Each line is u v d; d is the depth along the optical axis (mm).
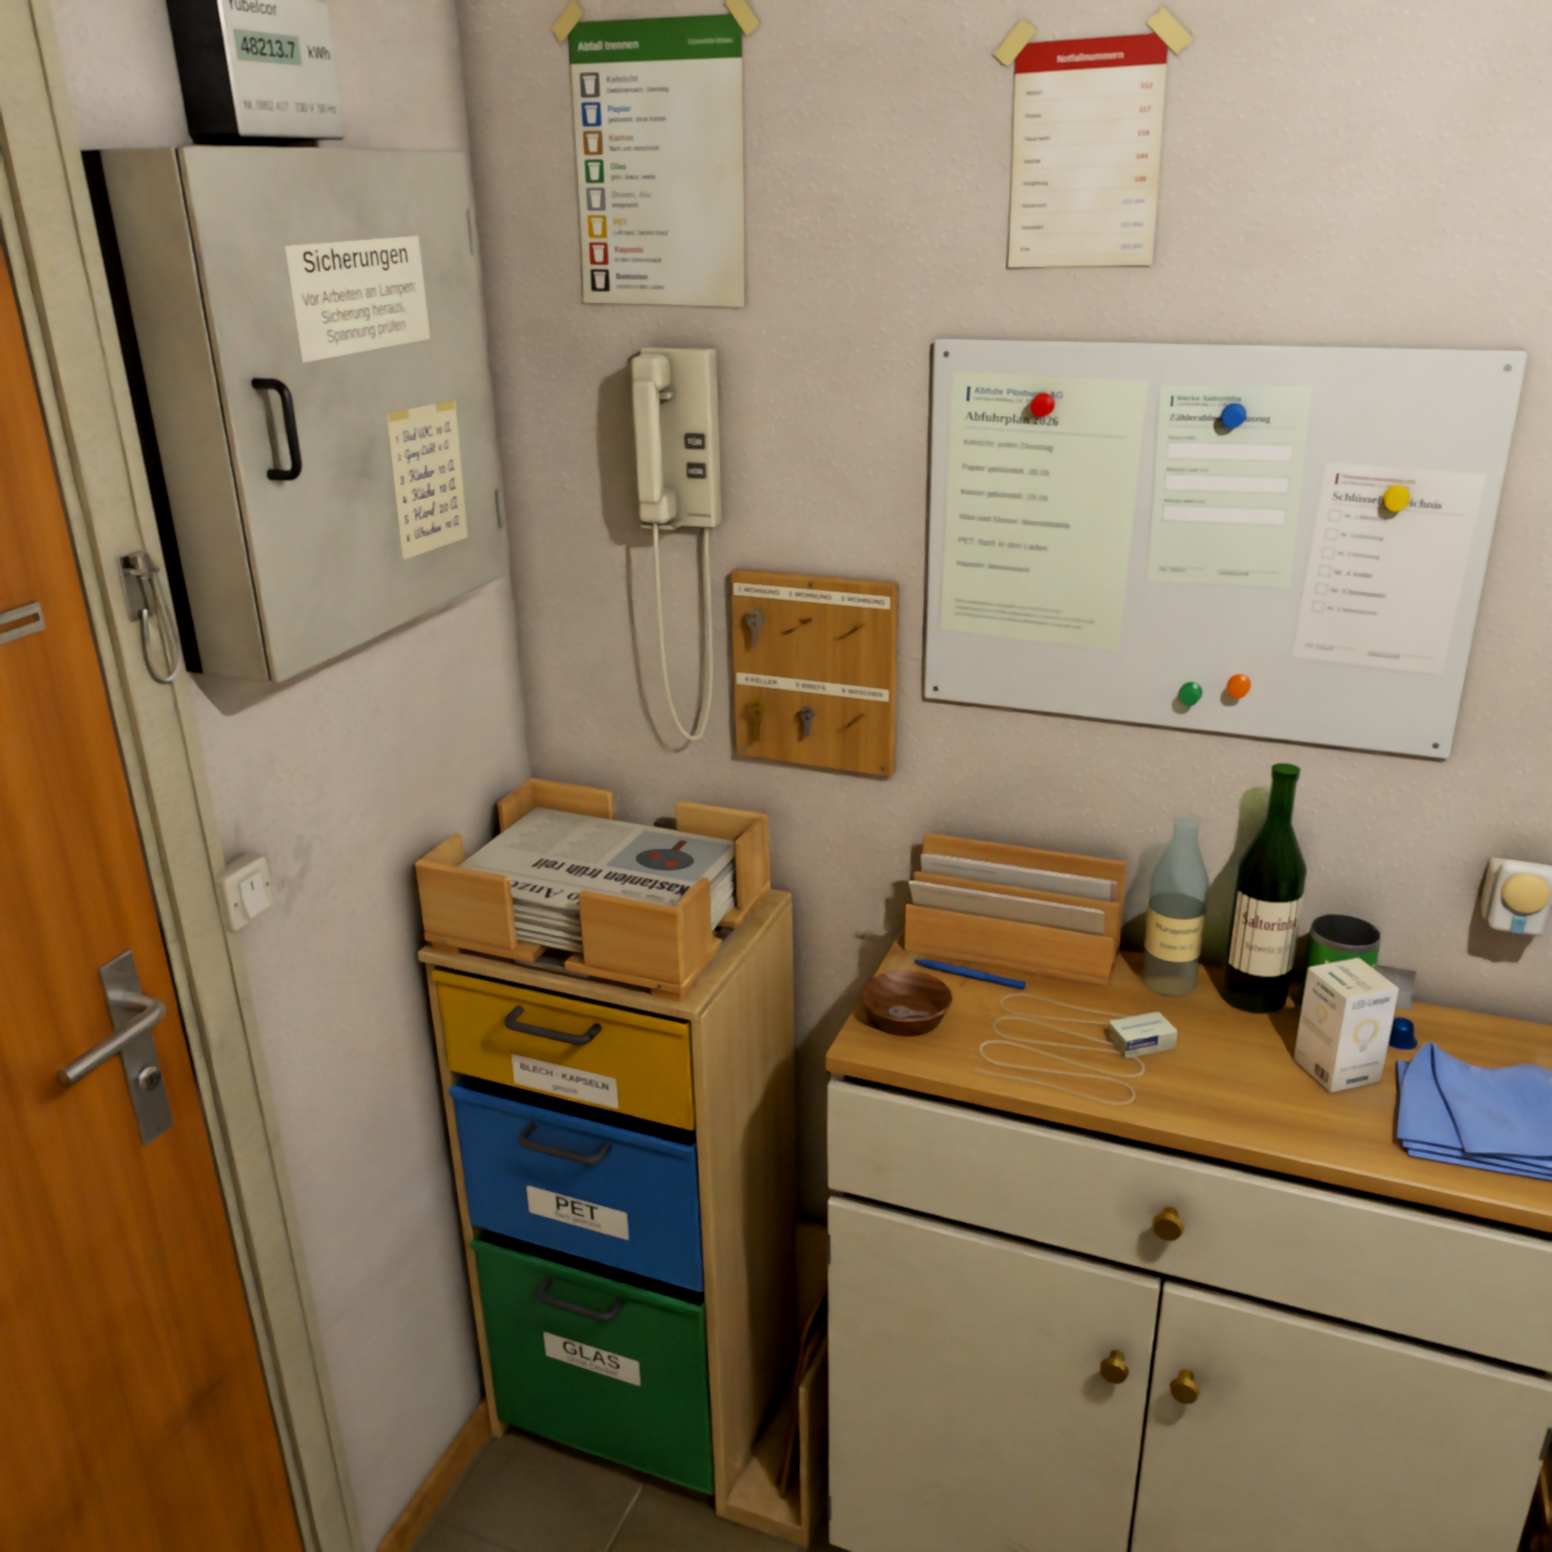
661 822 1890
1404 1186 1286
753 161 1498
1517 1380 1321
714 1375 1819
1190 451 1429
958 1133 1462
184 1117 1394
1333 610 1435
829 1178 1556
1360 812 1518
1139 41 1314
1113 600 1520
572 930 1638
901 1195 1525
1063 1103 1403
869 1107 1494
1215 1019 1536
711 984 1625
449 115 1575
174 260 1136
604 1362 1889
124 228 1143
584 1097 1706
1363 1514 1451
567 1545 1896
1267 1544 1516
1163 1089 1421
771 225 1518
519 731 1899
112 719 1246
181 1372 1440
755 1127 1819
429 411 1432
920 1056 1483
